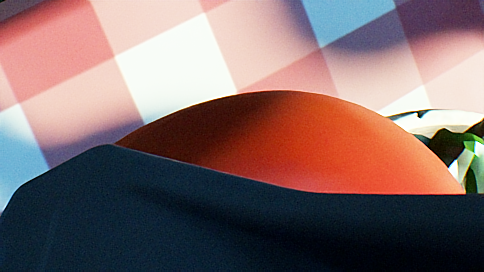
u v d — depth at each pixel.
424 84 0.334
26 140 0.292
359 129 0.109
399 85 0.331
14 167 0.291
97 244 0.080
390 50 0.329
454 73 0.337
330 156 0.103
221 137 0.104
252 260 0.065
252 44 0.313
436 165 0.113
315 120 0.109
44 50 0.292
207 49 0.308
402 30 0.330
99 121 0.299
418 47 0.332
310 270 0.061
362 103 0.326
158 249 0.074
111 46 0.299
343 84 0.324
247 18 0.312
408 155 0.109
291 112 0.110
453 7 0.336
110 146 0.095
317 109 0.112
